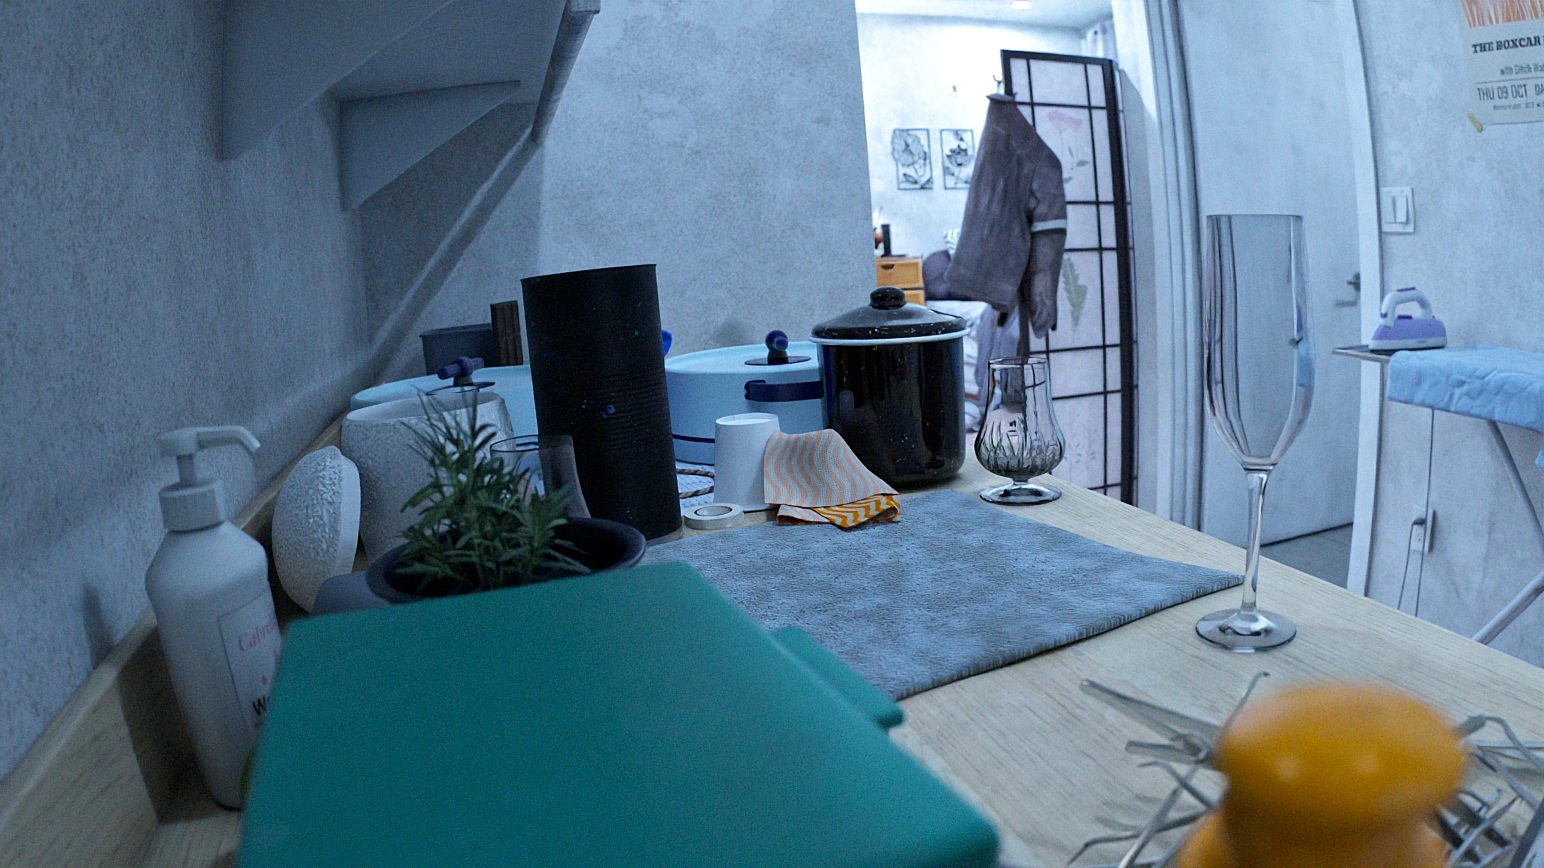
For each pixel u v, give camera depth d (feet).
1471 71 5.380
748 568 2.087
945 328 2.610
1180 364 9.958
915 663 1.529
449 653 0.754
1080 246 10.235
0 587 0.827
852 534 2.275
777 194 4.894
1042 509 2.398
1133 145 10.026
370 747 0.589
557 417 2.210
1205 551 1.953
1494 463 5.821
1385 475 7.059
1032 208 9.788
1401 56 6.070
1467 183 5.712
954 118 21.050
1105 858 0.970
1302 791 0.227
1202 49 9.304
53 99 1.007
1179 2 9.222
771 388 2.982
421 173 4.387
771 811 0.508
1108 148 10.157
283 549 1.842
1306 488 10.531
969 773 1.203
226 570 1.113
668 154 4.709
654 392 2.264
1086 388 10.528
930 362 2.613
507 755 0.582
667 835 0.488
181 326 1.647
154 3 1.396
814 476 2.483
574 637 0.782
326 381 3.227
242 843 0.462
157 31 1.433
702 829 0.493
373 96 3.705
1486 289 5.717
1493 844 0.783
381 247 4.391
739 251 4.889
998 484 2.682
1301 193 9.864
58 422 1.052
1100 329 10.465
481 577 1.307
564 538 1.445
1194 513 10.339
